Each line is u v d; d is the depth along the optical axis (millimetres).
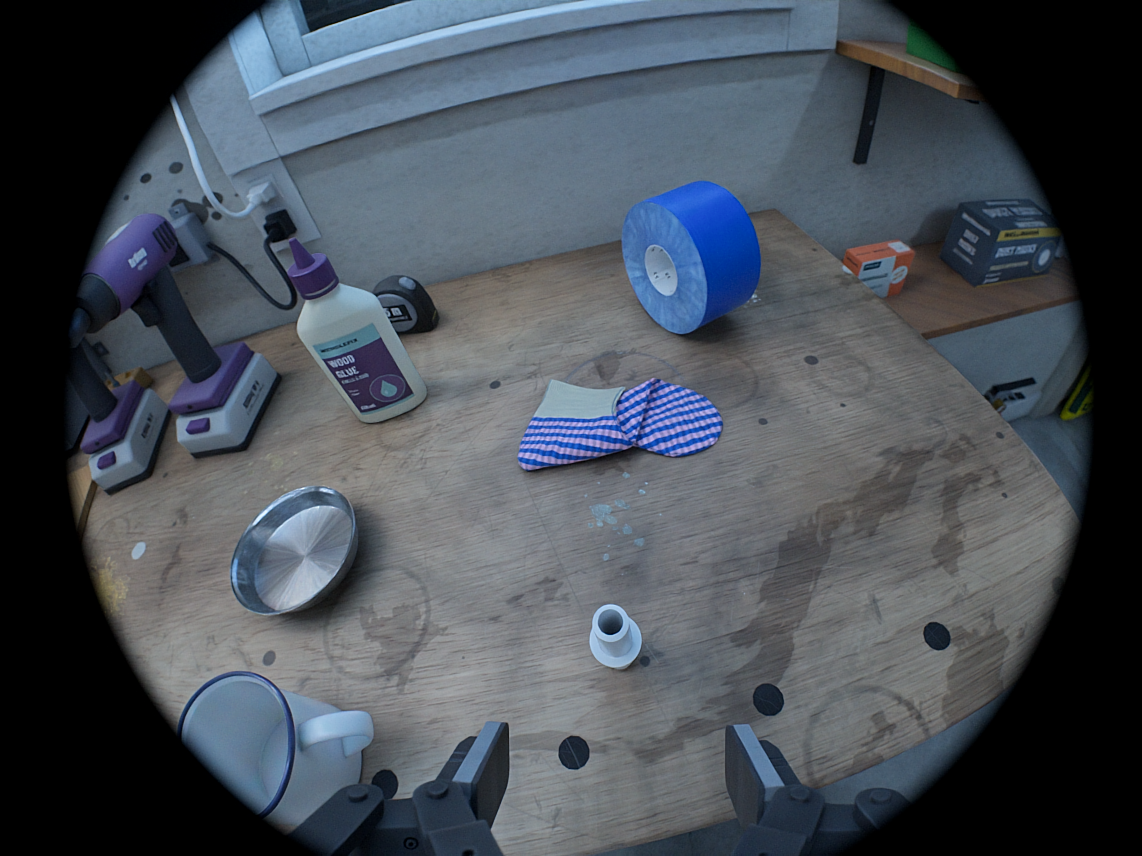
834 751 225
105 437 410
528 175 545
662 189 591
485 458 401
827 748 226
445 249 593
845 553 300
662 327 487
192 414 434
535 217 586
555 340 498
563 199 576
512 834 220
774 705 247
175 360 602
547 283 577
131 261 330
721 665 267
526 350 493
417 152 498
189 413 435
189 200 467
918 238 728
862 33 472
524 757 247
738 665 265
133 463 427
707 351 452
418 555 346
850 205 658
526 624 300
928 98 542
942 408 365
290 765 188
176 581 354
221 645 311
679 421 387
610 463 378
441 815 88
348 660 297
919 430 355
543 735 254
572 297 548
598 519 345
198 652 308
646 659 276
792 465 353
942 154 613
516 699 270
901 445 349
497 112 485
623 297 533
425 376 488
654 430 383
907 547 294
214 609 333
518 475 383
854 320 454
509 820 225
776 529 320
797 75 506
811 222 670
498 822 225
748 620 282
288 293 587
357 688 283
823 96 530
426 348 521
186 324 408
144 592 348
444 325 547
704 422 387
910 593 274
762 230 595
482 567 332
